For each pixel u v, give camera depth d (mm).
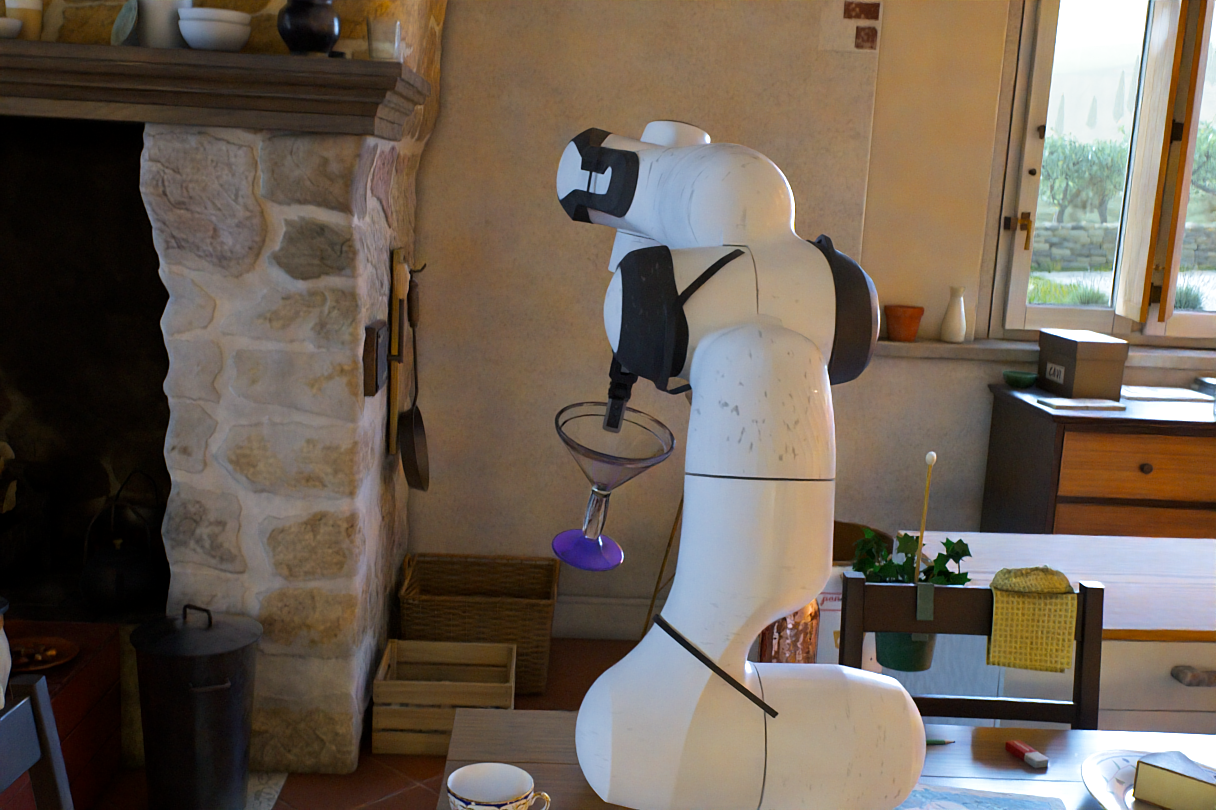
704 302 961
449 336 4077
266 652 3148
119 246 3674
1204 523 3694
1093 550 2702
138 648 2836
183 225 2866
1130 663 2215
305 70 2663
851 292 983
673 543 4230
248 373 3023
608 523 4210
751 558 888
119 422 3771
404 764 3293
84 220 3652
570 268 4050
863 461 4199
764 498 887
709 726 885
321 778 3195
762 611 888
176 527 3084
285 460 3054
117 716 3145
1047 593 1983
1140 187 4098
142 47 2644
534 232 4025
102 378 3741
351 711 3200
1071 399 3788
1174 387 4187
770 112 3980
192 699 2841
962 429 4190
